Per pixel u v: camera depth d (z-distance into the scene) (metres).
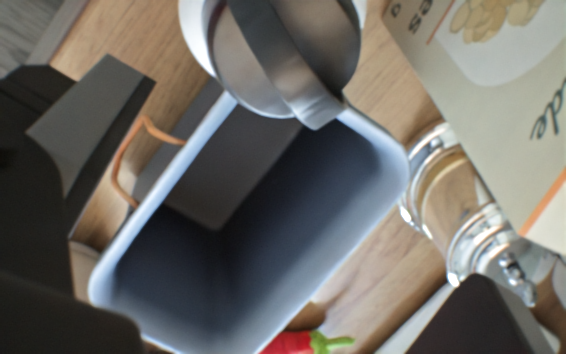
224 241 0.634
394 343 0.720
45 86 0.079
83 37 0.560
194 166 0.619
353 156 0.528
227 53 0.317
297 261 0.529
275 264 0.547
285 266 0.536
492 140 0.382
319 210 0.532
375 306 0.718
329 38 0.318
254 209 0.614
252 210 0.616
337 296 0.706
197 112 0.559
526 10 0.395
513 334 0.084
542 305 0.744
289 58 0.284
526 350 0.080
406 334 0.716
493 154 0.377
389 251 0.687
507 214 0.349
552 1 0.375
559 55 0.354
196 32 0.359
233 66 0.320
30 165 0.050
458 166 0.588
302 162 0.584
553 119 0.342
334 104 0.299
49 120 0.061
